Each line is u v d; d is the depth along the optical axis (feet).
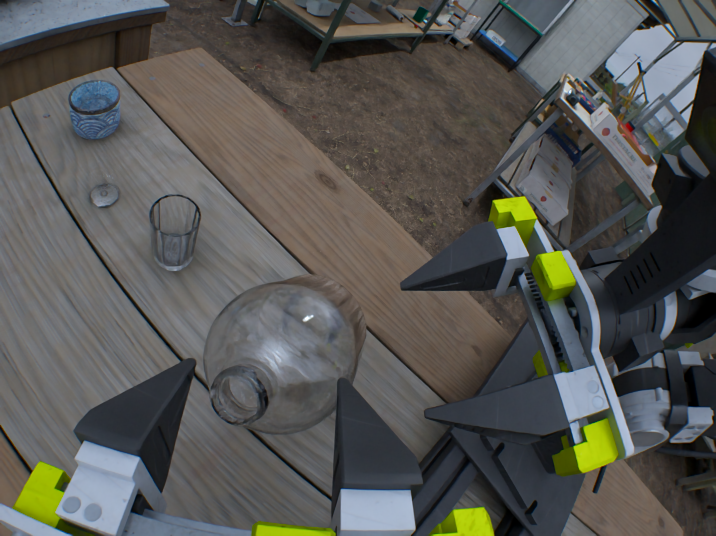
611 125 4.456
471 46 15.516
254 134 1.465
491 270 0.621
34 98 1.028
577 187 11.407
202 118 1.380
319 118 6.208
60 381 0.697
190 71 1.506
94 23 1.209
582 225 9.686
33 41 1.013
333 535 0.257
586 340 0.511
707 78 0.234
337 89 7.059
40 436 0.603
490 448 0.971
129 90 1.277
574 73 15.599
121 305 0.880
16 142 0.915
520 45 16.471
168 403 0.381
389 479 0.319
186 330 0.939
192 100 1.409
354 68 7.976
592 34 13.874
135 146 1.159
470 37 16.870
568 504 0.993
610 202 13.093
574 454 0.427
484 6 16.270
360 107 7.053
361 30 7.401
